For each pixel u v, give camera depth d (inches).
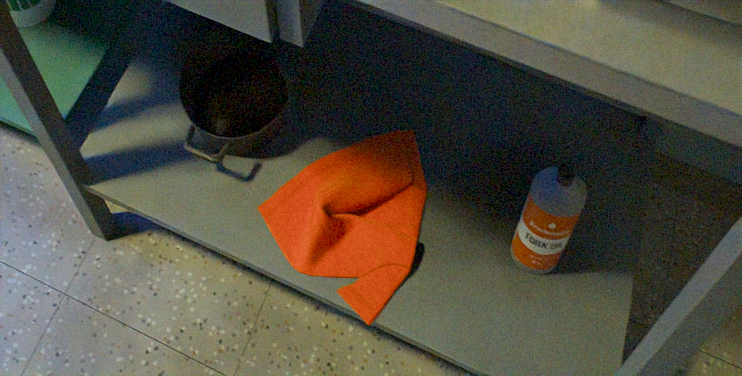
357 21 59.26
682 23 23.05
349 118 54.99
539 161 53.63
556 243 46.11
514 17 23.02
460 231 50.93
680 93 21.87
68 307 55.42
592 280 49.48
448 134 54.53
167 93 55.69
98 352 53.90
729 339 55.36
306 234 49.84
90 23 58.20
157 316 55.24
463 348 47.16
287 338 54.68
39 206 59.22
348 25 59.06
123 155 53.14
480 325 47.88
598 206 52.04
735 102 21.71
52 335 54.41
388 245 49.39
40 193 59.76
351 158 53.07
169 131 54.15
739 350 54.99
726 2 22.47
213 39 54.93
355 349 54.41
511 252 49.83
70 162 50.10
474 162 53.48
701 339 32.47
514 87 56.61
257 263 49.53
